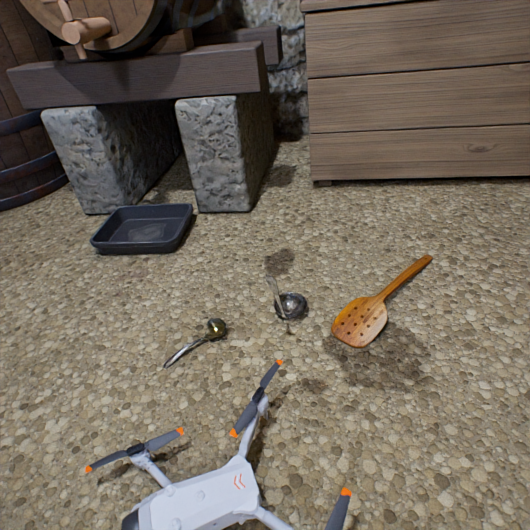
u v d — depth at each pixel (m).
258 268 0.872
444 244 0.871
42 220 1.183
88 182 1.095
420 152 1.036
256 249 0.933
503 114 0.945
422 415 0.549
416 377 0.601
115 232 1.065
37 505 0.506
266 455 0.527
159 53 0.897
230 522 0.429
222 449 0.541
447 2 0.828
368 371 0.620
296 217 1.036
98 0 0.805
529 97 0.914
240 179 1.013
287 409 0.581
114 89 0.947
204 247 0.964
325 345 0.673
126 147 1.125
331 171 1.111
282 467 0.512
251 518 0.429
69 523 0.484
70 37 0.734
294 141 1.509
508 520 0.438
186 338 0.721
